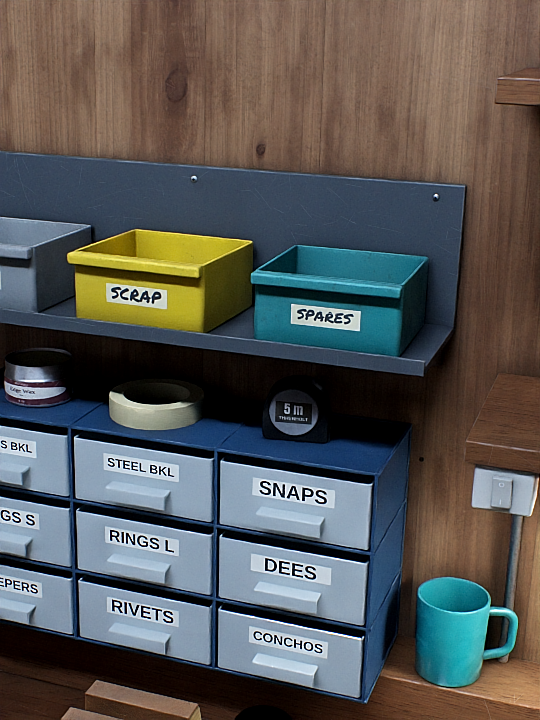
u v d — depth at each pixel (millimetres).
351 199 1181
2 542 1265
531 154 1120
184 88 1221
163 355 1326
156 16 1209
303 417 1167
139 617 1253
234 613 1210
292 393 1161
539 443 993
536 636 1269
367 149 1174
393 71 1142
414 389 1233
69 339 1363
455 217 1150
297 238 1214
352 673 1181
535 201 1131
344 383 1259
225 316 1171
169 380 1292
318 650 1187
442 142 1146
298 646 1194
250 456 1148
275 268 1141
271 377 1286
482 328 1187
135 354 1338
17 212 1321
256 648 1213
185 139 1238
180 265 1095
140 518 1385
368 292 1039
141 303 1134
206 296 1116
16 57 1277
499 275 1165
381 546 1167
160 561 1222
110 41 1235
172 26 1206
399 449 1196
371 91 1155
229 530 1214
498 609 1230
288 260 1182
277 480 1145
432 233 1163
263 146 1210
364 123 1167
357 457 1144
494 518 1245
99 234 1293
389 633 1280
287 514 1143
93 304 1156
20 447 1241
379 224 1179
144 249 1272
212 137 1227
